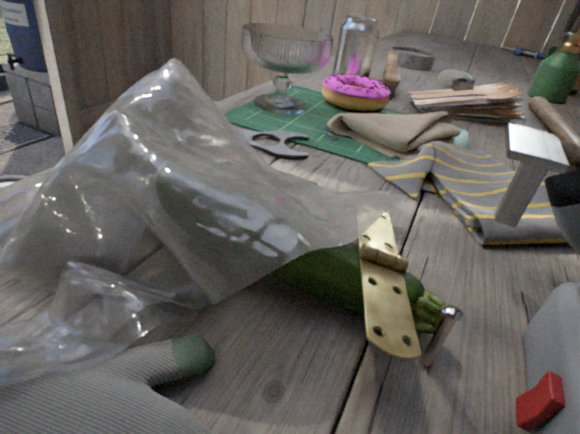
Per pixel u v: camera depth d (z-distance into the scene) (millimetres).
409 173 387
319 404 185
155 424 148
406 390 197
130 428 144
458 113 608
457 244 314
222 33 2025
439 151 420
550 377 165
